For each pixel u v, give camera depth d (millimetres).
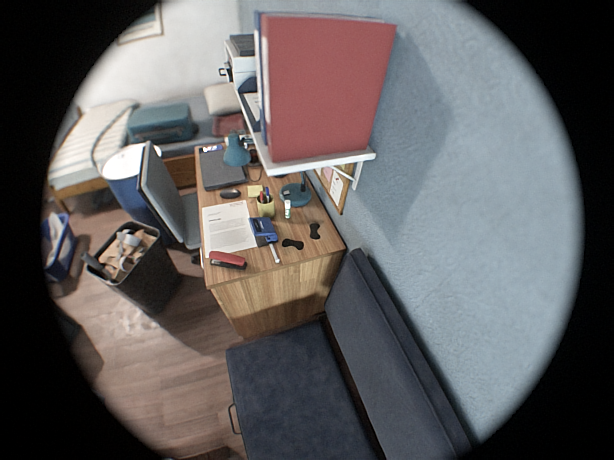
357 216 893
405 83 516
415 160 552
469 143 409
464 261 479
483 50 328
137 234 1307
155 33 2105
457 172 450
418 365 595
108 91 2313
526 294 359
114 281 1238
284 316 1382
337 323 958
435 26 396
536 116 286
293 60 452
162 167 1271
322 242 1041
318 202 1205
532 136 301
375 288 735
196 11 2114
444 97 432
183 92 2686
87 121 2068
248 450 780
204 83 2704
